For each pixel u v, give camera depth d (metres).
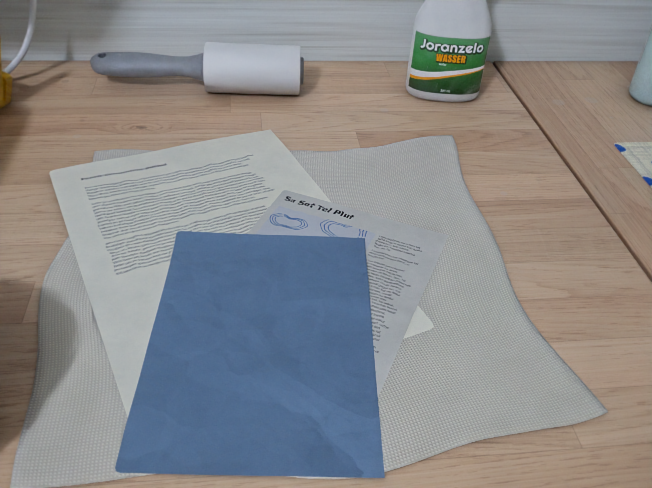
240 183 0.588
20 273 0.485
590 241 0.551
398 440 0.389
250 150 0.628
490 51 0.827
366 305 0.471
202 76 0.704
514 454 0.388
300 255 0.512
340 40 0.795
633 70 0.830
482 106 0.732
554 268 0.522
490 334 0.461
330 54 0.805
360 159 0.626
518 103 0.742
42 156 0.607
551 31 0.820
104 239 0.517
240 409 0.399
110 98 0.701
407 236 0.541
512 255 0.531
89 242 0.513
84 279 0.480
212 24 0.765
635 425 0.408
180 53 0.782
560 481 0.376
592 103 0.752
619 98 0.766
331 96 0.731
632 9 0.814
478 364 0.439
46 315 0.452
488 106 0.732
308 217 0.553
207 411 0.397
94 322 0.450
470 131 0.686
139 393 0.404
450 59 0.700
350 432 0.391
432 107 0.724
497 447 0.391
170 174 0.592
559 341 0.460
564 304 0.490
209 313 0.460
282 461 0.374
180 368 0.421
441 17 0.678
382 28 0.792
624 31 0.831
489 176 0.621
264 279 0.488
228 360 0.428
